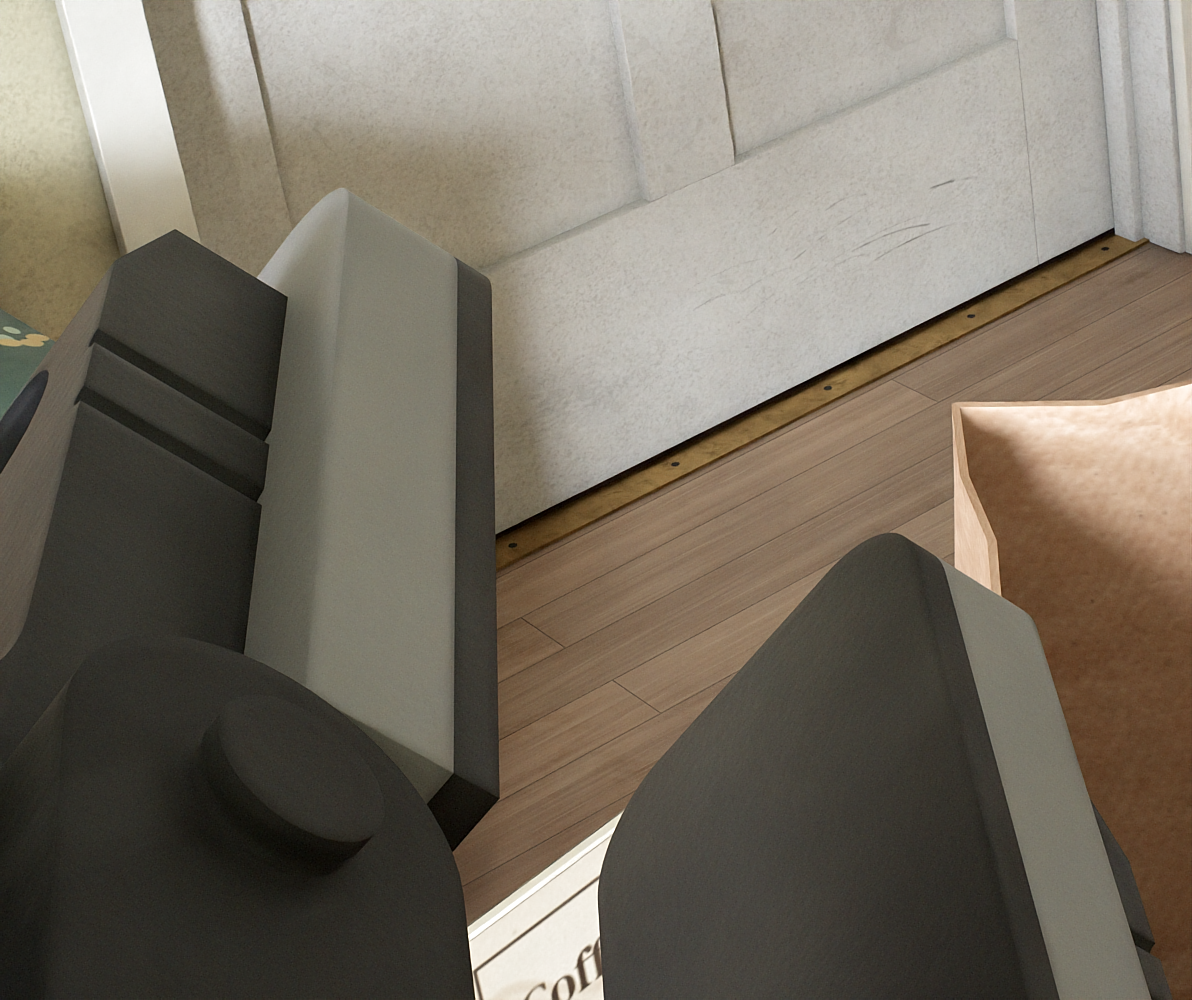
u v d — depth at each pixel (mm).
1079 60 2644
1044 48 2612
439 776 82
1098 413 328
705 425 2514
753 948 111
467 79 2266
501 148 2307
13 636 82
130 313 100
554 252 2355
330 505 89
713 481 2454
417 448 96
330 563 87
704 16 2369
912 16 2523
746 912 113
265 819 70
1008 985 95
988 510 339
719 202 2442
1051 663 350
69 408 94
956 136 2582
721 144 2423
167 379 98
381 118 2230
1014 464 335
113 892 66
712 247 2453
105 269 2023
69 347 100
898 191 2561
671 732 2144
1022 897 99
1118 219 2730
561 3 2296
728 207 2450
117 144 1979
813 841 112
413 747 81
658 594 2312
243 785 70
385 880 73
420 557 90
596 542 2395
